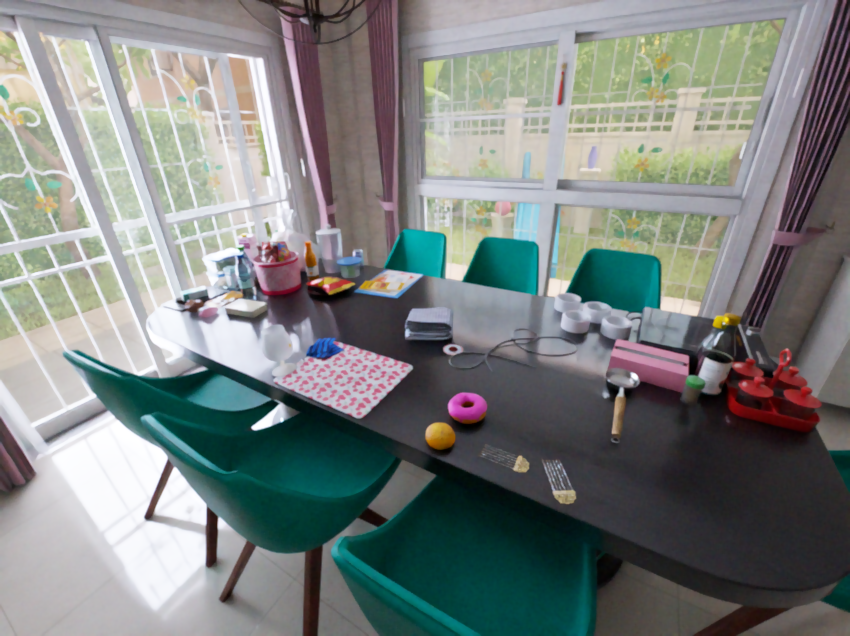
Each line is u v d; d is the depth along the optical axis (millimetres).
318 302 1682
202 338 1406
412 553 936
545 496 755
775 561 622
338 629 1166
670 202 2258
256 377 1165
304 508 857
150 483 1692
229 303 1701
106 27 1753
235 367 1219
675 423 929
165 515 1543
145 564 1361
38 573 1333
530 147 2563
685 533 674
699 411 965
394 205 3073
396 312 1563
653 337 1196
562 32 2193
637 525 692
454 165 2895
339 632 1159
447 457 855
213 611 1218
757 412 912
